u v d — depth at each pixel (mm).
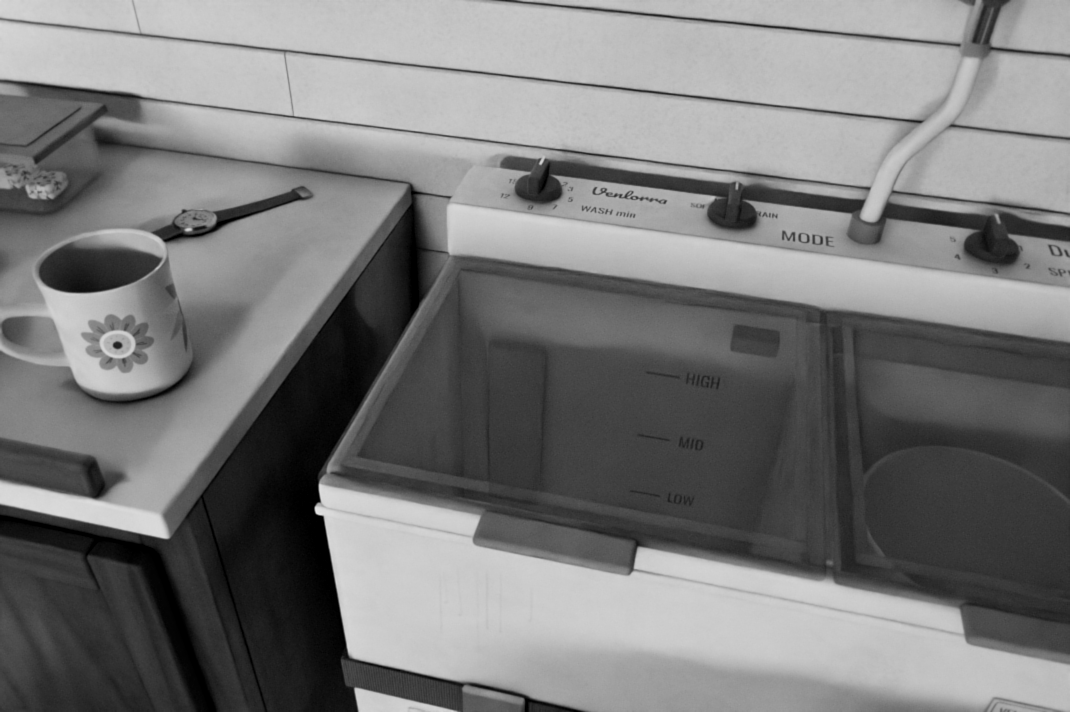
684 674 652
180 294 774
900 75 773
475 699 719
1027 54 742
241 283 790
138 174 945
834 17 757
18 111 886
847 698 626
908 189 833
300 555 817
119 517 590
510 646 681
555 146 887
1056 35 727
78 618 702
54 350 709
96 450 623
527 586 631
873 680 607
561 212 796
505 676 708
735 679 642
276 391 715
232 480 665
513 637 673
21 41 953
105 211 883
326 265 816
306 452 791
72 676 767
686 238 774
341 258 826
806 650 604
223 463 648
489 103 875
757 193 869
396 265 943
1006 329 755
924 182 825
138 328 629
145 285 617
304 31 873
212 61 916
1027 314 742
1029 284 729
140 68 940
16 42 956
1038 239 780
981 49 687
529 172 855
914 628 564
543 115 870
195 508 619
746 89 810
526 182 818
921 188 829
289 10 864
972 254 751
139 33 917
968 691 592
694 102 829
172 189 922
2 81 994
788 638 601
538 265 823
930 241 773
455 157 920
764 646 612
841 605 569
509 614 656
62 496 591
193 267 808
